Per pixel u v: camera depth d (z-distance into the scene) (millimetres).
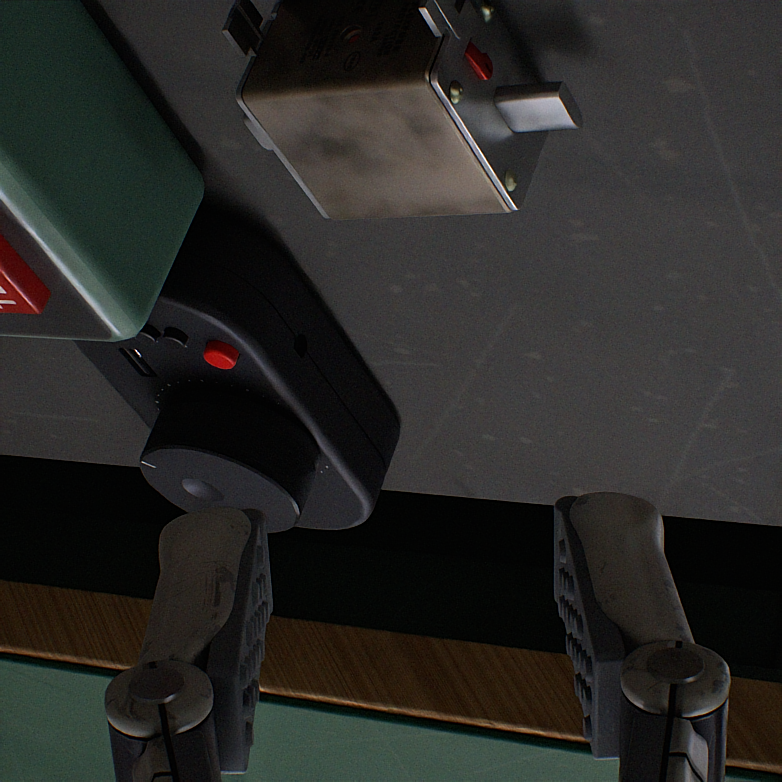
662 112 406
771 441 511
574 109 392
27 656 738
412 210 415
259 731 714
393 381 549
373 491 554
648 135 414
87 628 728
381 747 684
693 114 403
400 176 405
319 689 671
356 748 695
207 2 423
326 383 525
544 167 436
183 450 509
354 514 561
